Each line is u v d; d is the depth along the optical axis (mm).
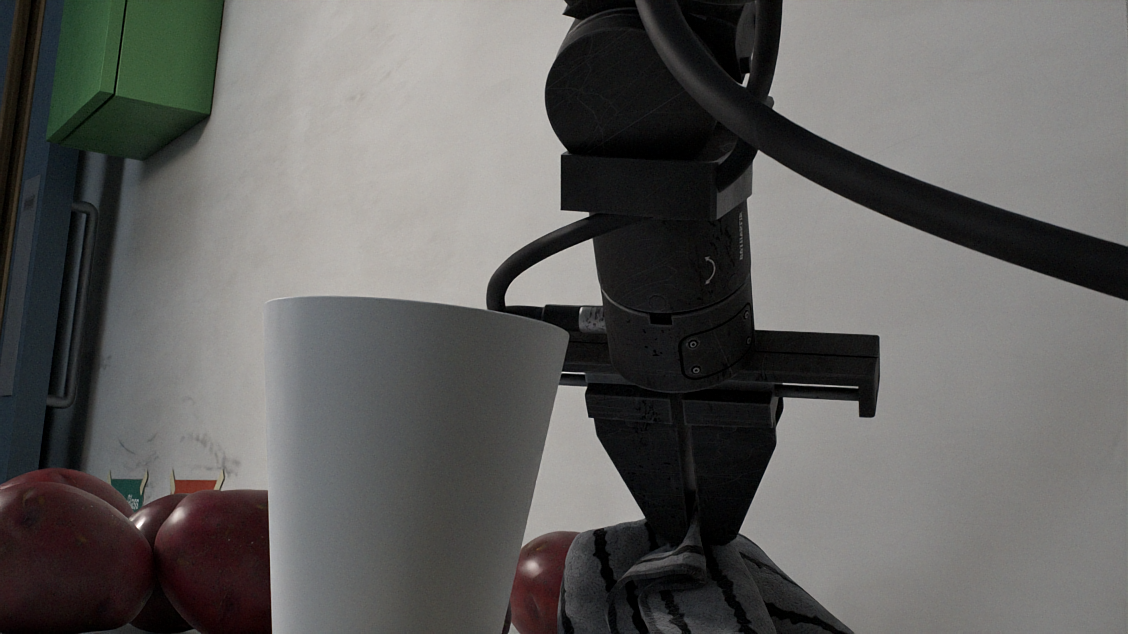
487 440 429
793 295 859
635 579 644
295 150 1667
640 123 518
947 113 770
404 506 421
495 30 1257
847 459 800
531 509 1090
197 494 717
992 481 708
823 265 840
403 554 421
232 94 1917
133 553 690
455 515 425
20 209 2396
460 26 1321
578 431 1047
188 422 1884
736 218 563
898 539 758
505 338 430
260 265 1719
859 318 807
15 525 669
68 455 2463
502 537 438
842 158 254
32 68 2449
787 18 901
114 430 2213
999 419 710
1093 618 647
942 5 784
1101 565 647
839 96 848
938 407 746
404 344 420
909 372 768
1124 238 661
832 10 864
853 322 811
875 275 801
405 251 1358
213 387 1812
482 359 426
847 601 784
